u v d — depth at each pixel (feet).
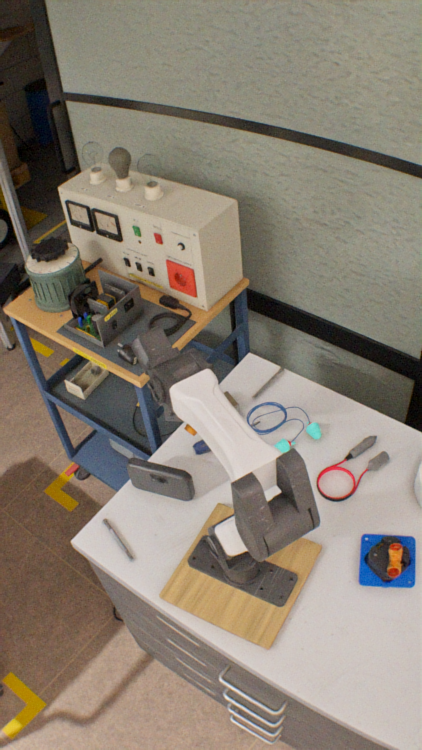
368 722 2.740
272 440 4.175
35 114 13.470
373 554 3.316
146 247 4.771
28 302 5.155
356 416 4.238
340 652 3.071
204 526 3.704
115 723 4.942
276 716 3.856
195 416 2.555
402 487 3.782
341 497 3.742
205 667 4.054
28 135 14.394
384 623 3.153
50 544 6.413
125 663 5.388
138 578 3.545
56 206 11.653
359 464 3.952
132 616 4.417
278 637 3.188
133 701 5.098
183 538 3.713
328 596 3.328
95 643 5.559
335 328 5.130
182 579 3.463
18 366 8.470
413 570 3.286
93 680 5.276
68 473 6.736
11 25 12.225
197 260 4.474
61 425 6.297
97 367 6.000
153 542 3.713
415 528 3.558
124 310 4.650
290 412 4.331
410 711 2.737
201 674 4.378
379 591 3.301
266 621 3.219
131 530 3.788
